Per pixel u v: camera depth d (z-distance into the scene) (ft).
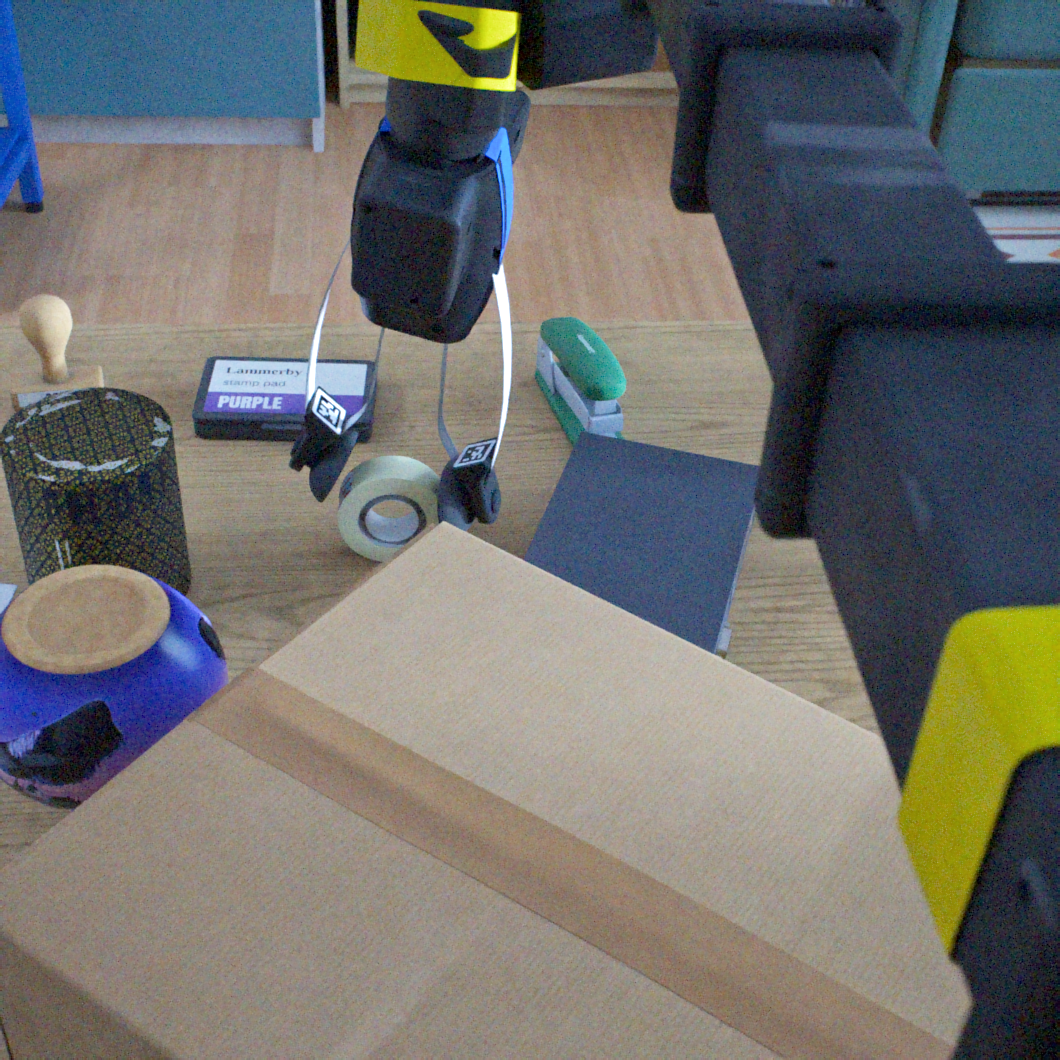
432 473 2.534
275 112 9.043
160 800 1.531
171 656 1.920
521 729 1.638
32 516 2.262
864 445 0.787
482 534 2.656
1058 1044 0.531
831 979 1.414
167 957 1.391
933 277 0.835
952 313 0.835
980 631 0.638
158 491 2.302
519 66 1.893
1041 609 0.649
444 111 1.849
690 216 8.959
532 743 1.623
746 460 2.882
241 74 8.874
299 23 8.729
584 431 2.876
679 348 3.181
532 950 1.421
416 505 2.531
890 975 1.423
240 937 1.412
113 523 2.267
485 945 1.422
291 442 2.830
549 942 1.429
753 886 1.493
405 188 1.909
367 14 1.905
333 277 2.202
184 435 2.825
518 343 3.154
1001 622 0.641
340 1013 1.357
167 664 1.912
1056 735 0.590
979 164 8.874
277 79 8.919
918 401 0.776
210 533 2.609
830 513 0.852
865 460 0.786
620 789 1.580
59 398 2.356
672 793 1.581
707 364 3.139
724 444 2.919
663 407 3.004
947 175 1.006
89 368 2.872
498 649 1.733
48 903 1.428
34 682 1.857
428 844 1.508
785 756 1.633
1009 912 0.532
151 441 2.286
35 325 2.720
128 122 9.140
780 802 1.581
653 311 8.071
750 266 1.069
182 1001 1.357
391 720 1.635
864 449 0.788
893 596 0.744
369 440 2.852
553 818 1.544
